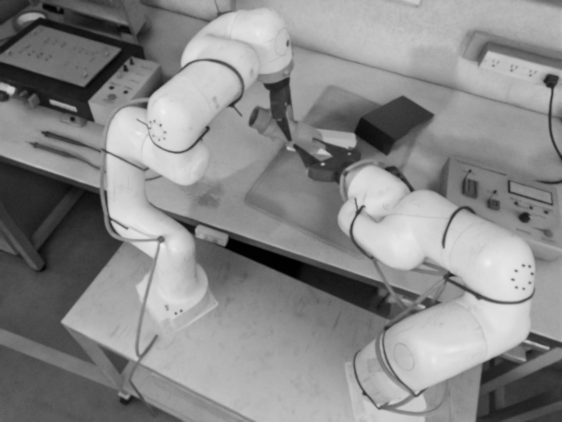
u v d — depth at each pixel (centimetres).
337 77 129.8
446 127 120.7
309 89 125.0
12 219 150.8
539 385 169.6
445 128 120.4
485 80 128.8
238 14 68.2
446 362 46.7
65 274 178.3
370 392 60.4
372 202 65.0
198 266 94.5
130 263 101.5
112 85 106.8
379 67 136.6
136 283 98.6
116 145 65.6
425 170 109.6
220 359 90.2
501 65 113.8
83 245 187.3
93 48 115.4
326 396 87.8
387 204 64.4
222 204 96.8
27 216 171.6
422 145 115.2
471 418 87.9
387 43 129.7
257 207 96.6
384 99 125.6
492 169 104.7
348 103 122.1
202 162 63.2
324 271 191.2
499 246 46.5
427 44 126.1
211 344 91.9
